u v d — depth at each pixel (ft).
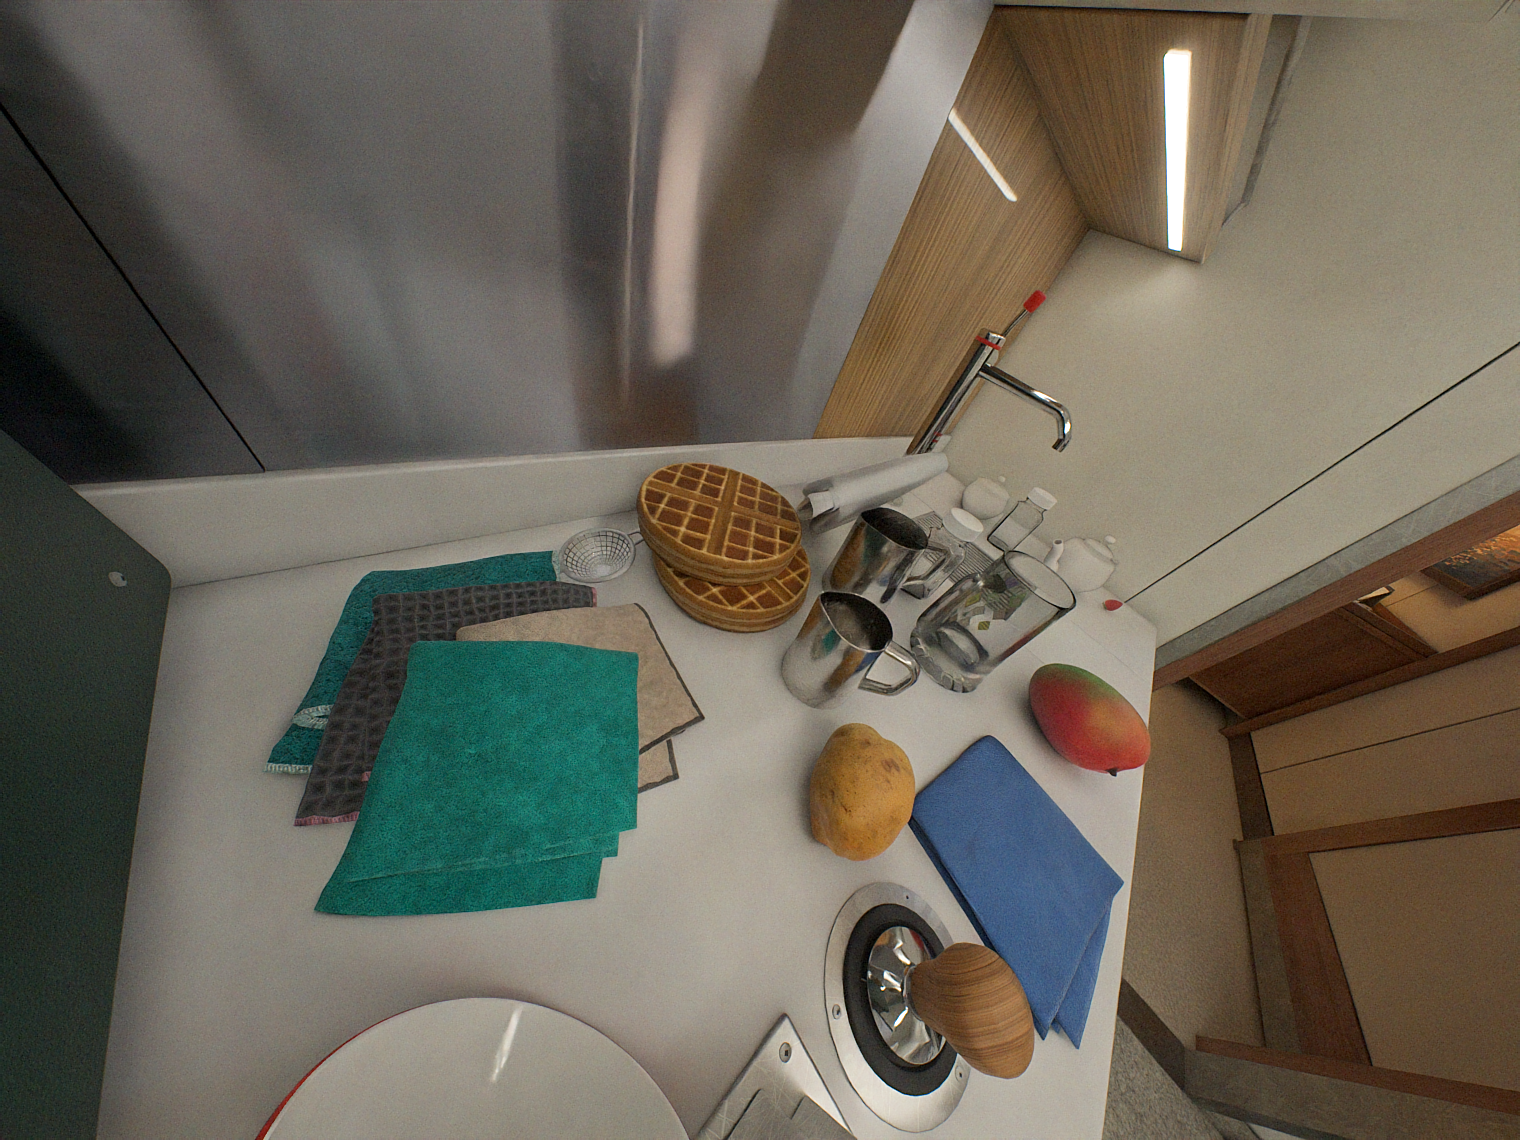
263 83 0.476
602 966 0.599
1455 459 1.484
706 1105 0.535
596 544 1.248
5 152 0.408
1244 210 1.693
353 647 0.731
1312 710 6.142
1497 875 3.221
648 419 1.219
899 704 1.204
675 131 0.764
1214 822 5.343
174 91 0.445
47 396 0.528
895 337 1.702
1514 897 3.057
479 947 0.569
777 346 1.331
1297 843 4.596
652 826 0.759
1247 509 1.947
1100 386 2.249
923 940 0.741
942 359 2.095
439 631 0.790
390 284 0.671
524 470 1.051
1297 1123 2.472
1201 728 6.992
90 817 0.410
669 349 1.096
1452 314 1.408
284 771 0.603
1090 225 2.022
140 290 0.522
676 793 0.817
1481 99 1.262
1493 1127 1.990
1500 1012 2.684
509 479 1.042
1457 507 1.503
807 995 0.656
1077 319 2.238
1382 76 1.375
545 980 0.568
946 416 1.887
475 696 0.700
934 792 0.983
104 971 0.372
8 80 0.388
